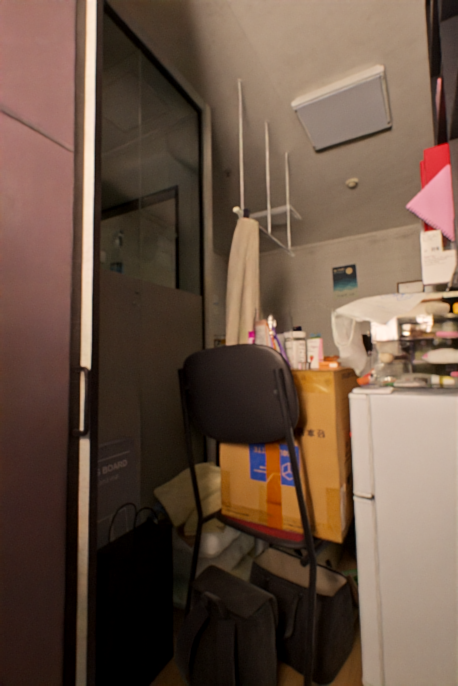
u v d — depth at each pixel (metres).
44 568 0.509
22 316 0.501
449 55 0.920
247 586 0.999
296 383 1.061
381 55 1.756
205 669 0.960
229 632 0.903
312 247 4.564
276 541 1.014
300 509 0.917
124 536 1.112
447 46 0.924
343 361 1.215
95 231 0.596
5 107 0.495
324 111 2.057
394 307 1.120
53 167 0.558
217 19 1.555
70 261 0.576
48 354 0.533
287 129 2.305
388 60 1.786
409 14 1.549
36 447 0.508
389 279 4.085
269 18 1.555
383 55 1.756
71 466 0.553
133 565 1.012
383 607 0.977
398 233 4.067
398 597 0.960
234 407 1.019
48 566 0.514
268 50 1.716
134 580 1.010
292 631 1.076
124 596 0.973
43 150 0.545
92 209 0.593
